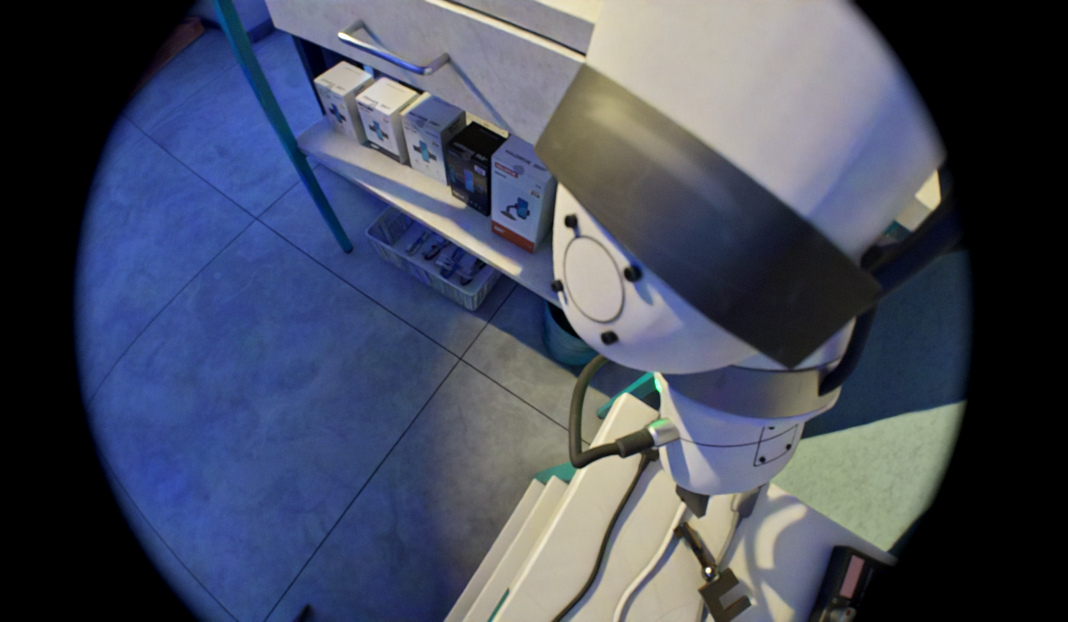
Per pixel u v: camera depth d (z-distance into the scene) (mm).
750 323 69
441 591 796
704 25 56
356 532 831
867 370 488
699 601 223
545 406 985
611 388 1017
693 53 59
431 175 746
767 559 235
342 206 1195
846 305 65
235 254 1098
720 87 58
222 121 1328
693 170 65
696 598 224
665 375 158
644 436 158
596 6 260
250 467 865
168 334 979
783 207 58
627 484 251
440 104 661
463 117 669
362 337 1024
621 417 270
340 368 985
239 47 553
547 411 980
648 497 249
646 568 228
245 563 776
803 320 67
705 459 157
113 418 866
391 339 1028
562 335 844
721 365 101
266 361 975
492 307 1089
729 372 131
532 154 557
